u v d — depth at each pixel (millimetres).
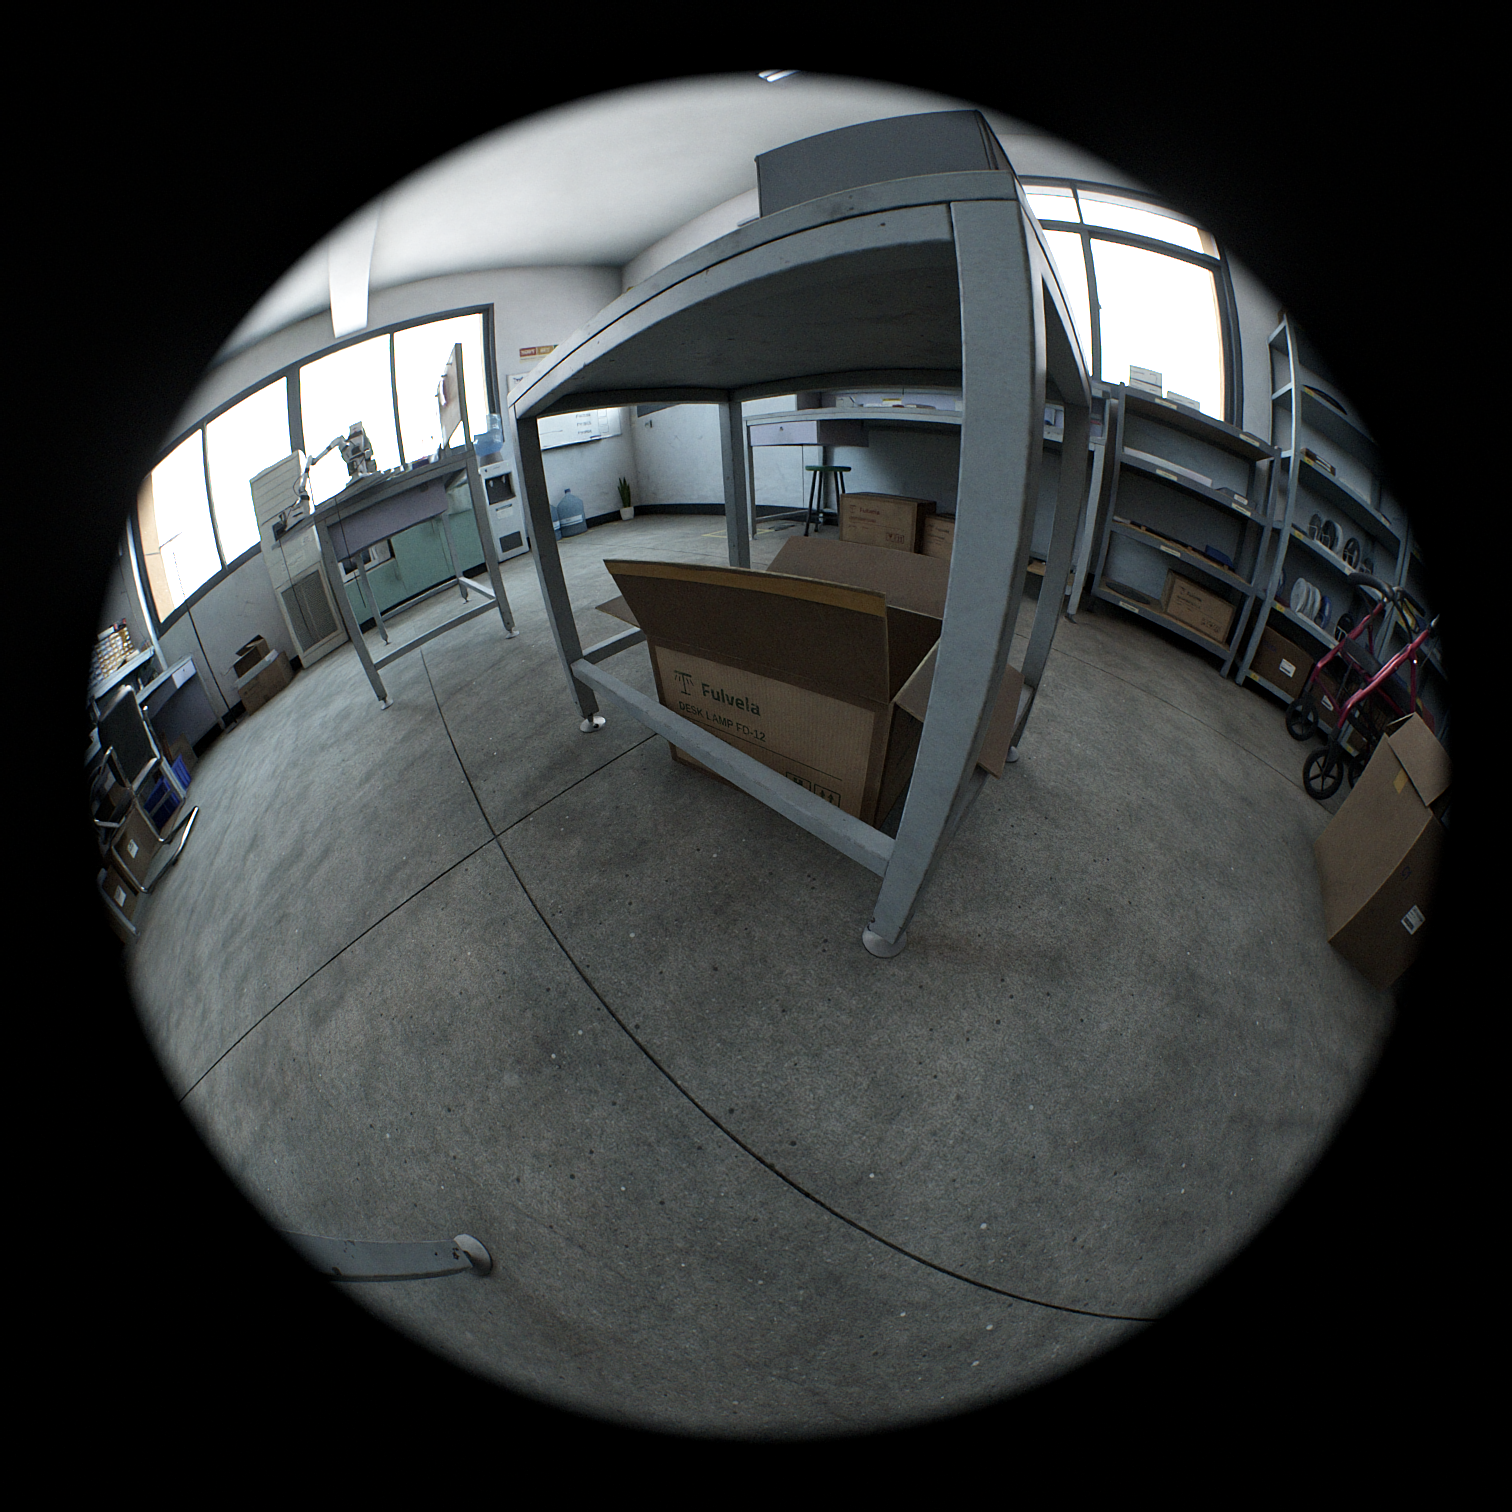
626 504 3748
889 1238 212
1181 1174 136
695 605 491
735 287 167
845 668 440
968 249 80
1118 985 387
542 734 884
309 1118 170
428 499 923
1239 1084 183
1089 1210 166
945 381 445
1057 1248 141
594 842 645
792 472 2673
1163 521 1233
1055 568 514
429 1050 345
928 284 170
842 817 447
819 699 506
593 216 1033
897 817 664
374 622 2176
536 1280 137
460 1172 226
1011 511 170
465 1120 285
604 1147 299
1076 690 961
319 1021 309
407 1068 314
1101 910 483
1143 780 682
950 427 1597
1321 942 243
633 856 623
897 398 1813
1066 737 805
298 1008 307
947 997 432
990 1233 189
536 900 556
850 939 509
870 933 505
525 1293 115
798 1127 328
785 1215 246
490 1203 206
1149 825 589
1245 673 999
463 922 513
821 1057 392
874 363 462
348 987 377
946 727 273
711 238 1505
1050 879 542
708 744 552
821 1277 181
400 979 417
